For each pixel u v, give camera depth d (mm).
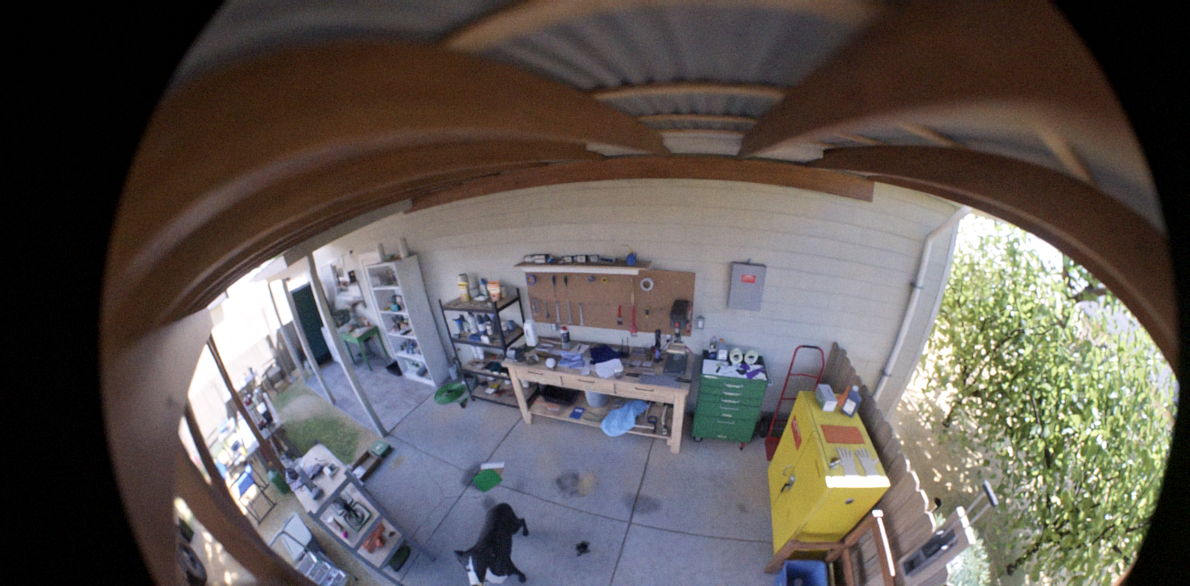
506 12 180
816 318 2493
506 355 3004
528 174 2401
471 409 3456
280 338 3516
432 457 2688
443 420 3233
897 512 1144
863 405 1851
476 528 2042
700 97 747
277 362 3446
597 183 2384
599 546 2012
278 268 1499
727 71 483
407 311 3207
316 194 388
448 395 3688
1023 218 400
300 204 350
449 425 3164
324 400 3305
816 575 1492
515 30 224
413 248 3215
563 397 3371
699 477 2618
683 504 2362
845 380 2212
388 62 149
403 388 3770
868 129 255
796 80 475
